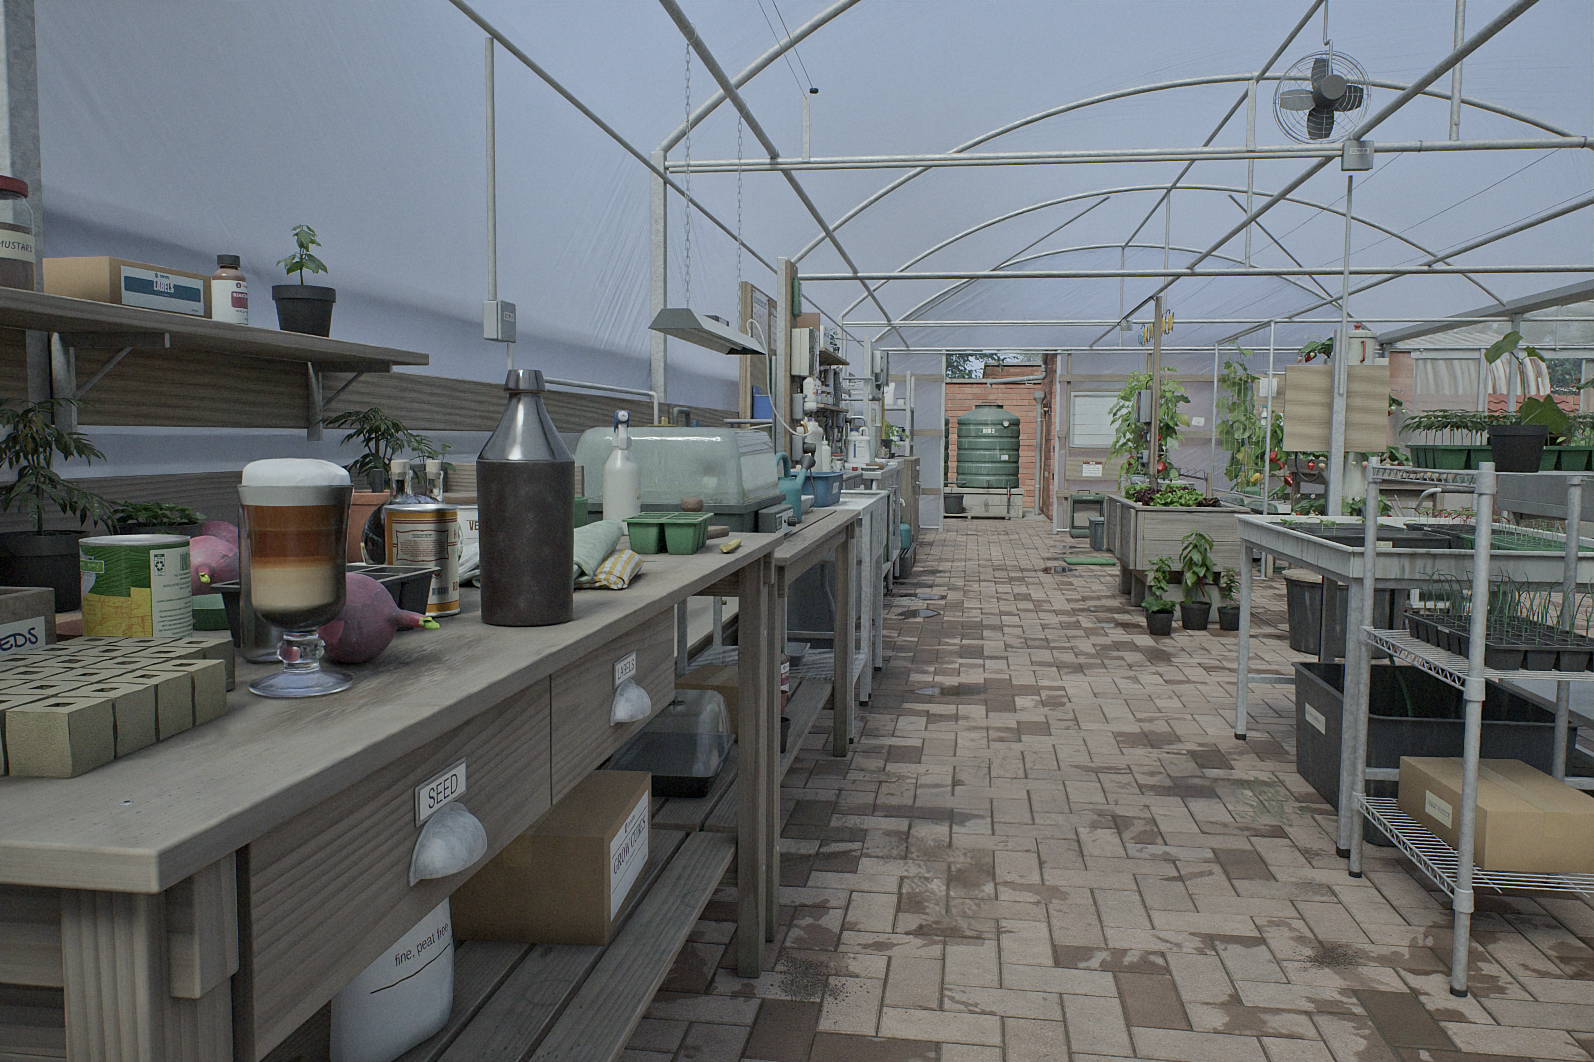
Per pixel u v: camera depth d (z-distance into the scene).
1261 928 2.543
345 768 0.690
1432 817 2.558
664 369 4.368
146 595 0.894
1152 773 3.718
